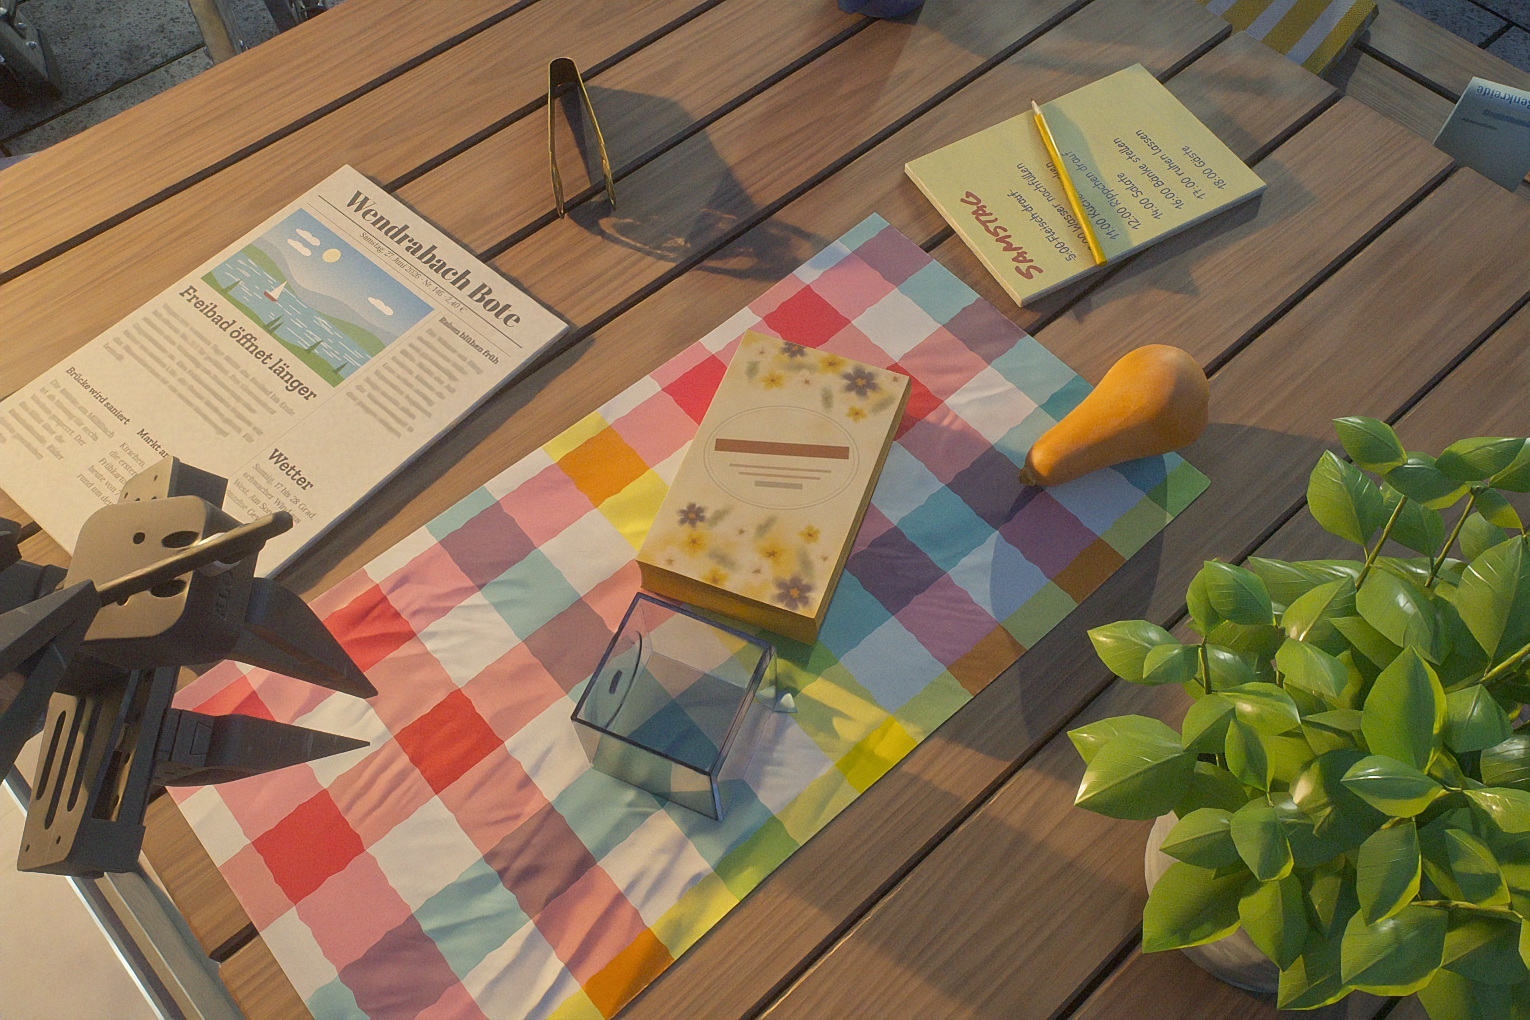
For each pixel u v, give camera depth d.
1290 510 0.751
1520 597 0.394
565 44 0.968
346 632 0.715
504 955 0.624
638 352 0.816
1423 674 0.365
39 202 0.888
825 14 0.983
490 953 0.624
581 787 0.666
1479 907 0.388
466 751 0.678
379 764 0.675
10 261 0.860
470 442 0.781
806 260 0.854
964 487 0.759
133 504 0.385
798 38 0.969
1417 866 0.359
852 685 0.694
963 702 0.689
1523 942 0.361
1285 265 0.846
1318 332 0.817
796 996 0.613
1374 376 0.799
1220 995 0.612
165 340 0.817
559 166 0.902
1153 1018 0.607
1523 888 0.392
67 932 0.633
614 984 0.616
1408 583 0.455
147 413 0.787
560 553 0.739
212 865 0.649
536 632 0.713
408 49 0.967
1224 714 0.425
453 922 0.632
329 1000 0.614
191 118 0.930
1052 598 0.720
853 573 0.730
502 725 0.685
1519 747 0.459
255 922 0.634
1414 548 0.450
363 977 0.620
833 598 0.721
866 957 0.622
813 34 0.971
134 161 0.908
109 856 0.419
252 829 0.658
